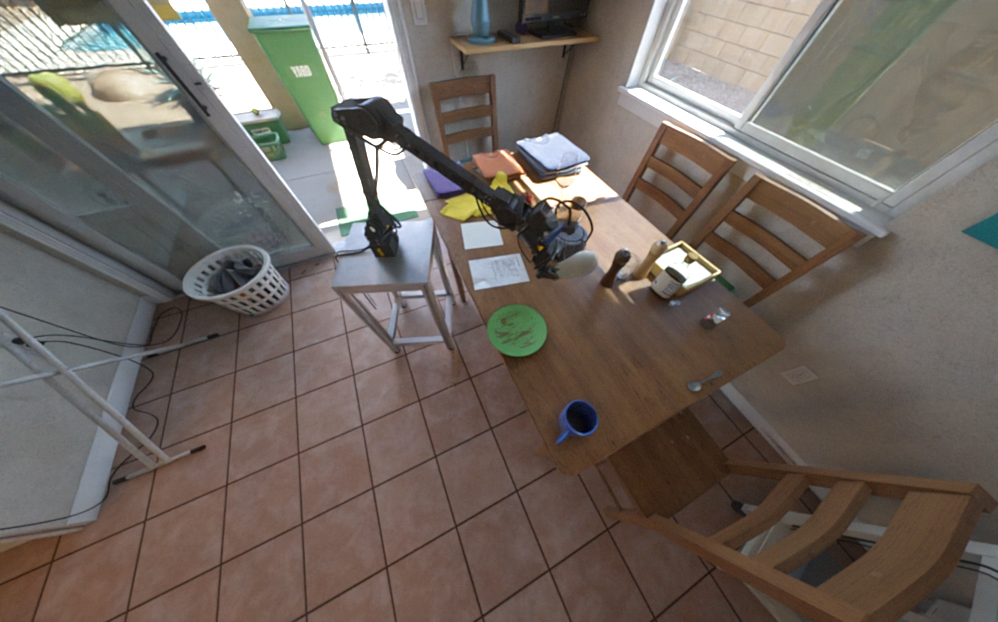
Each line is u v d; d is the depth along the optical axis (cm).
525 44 126.3
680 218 125.0
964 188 65.5
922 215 72.1
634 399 69.9
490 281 90.4
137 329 152.7
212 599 99.2
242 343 155.9
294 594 100.5
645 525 82.4
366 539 109.7
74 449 112.9
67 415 114.7
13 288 113.8
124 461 121.8
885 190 80.3
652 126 130.6
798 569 85.7
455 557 107.5
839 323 95.0
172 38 98.5
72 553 105.0
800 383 113.0
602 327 81.7
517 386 71.0
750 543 97.6
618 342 79.0
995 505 42.7
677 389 71.7
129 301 155.3
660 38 120.5
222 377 144.7
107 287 147.3
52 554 104.6
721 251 114.6
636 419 67.1
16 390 104.3
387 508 115.5
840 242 82.5
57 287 127.5
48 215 120.3
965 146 67.1
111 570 102.6
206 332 159.1
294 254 185.2
